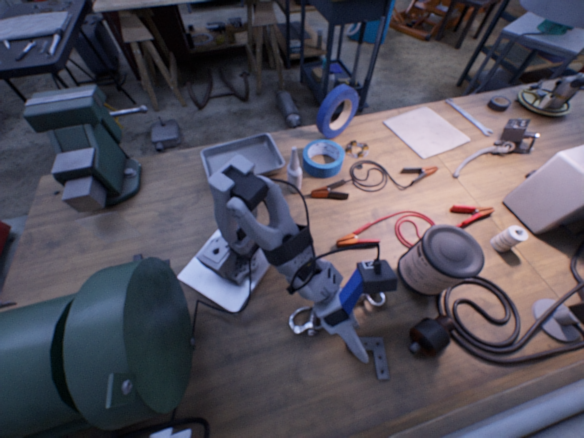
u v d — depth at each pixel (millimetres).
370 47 2887
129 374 206
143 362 230
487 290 450
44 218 541
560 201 447
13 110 2268
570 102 758
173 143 1953
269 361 392
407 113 723
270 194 276
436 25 2936
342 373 382
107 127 577
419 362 390
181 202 562
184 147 1985
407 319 424
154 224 531
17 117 2211
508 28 1501
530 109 741
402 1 3663
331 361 391
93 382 203
